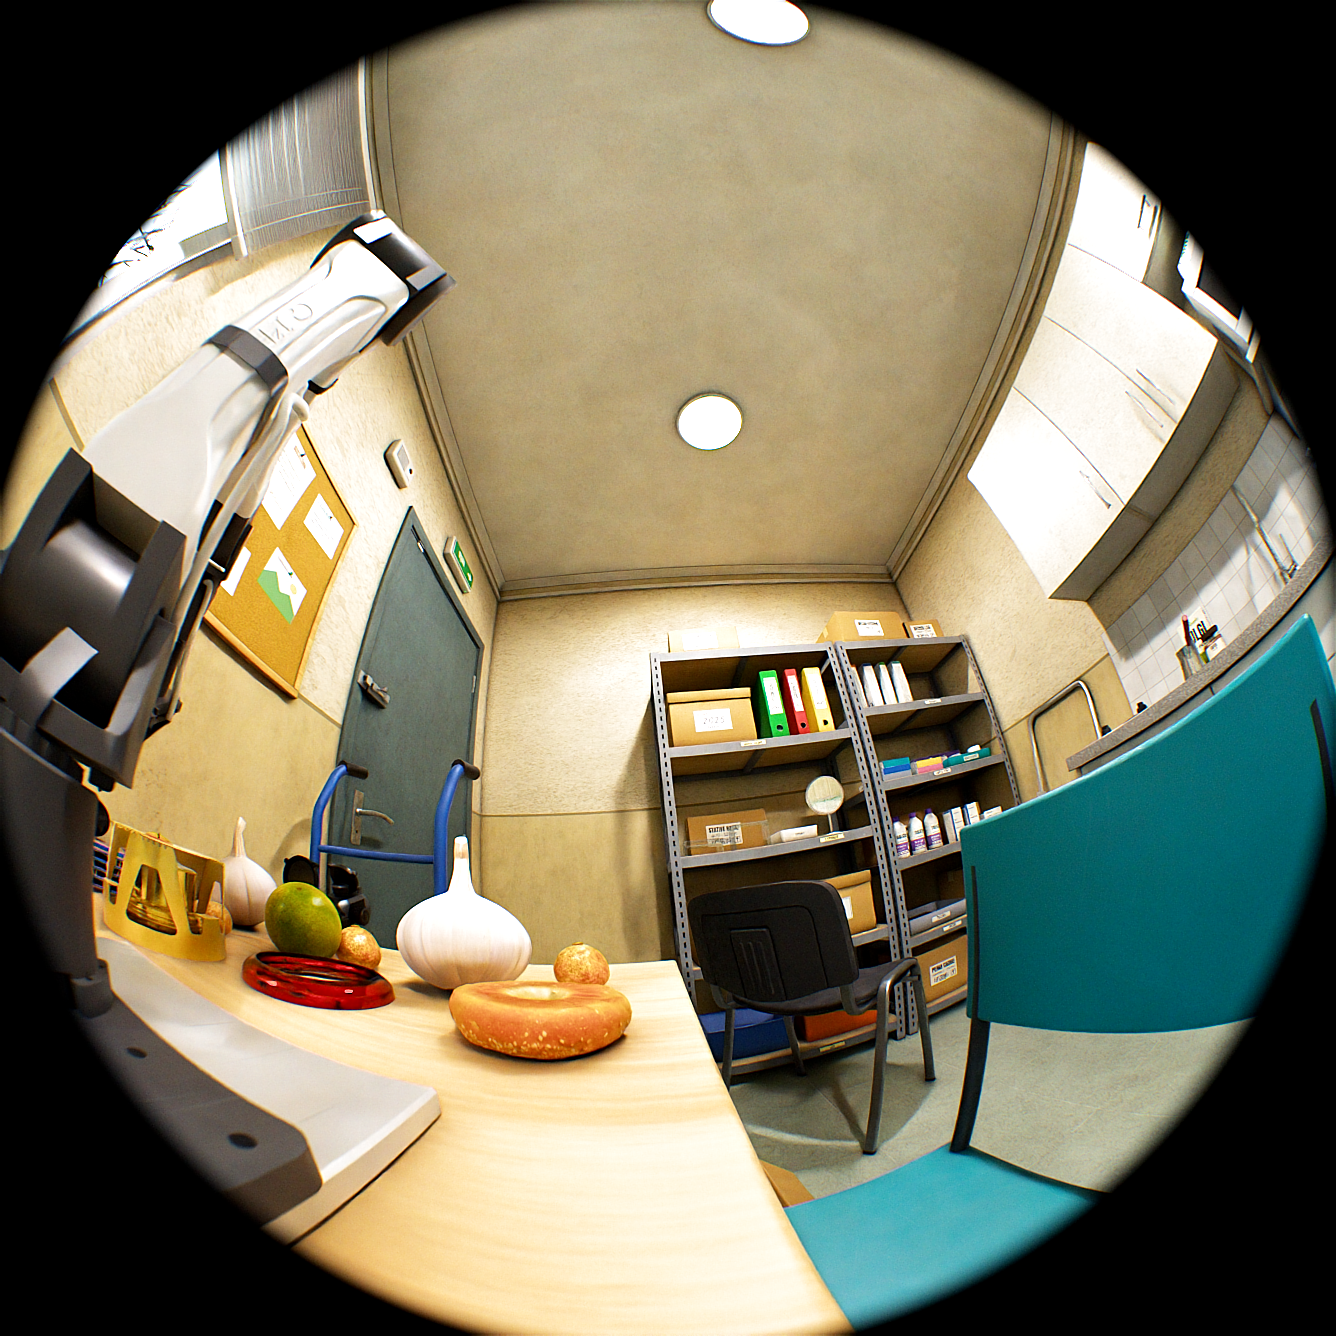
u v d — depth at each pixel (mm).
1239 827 55
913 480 2059
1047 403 886
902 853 1525
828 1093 856
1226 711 79
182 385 53
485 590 2293
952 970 1253
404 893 1105
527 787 2012
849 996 719
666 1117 81
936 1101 586
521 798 1984
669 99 438
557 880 1806
